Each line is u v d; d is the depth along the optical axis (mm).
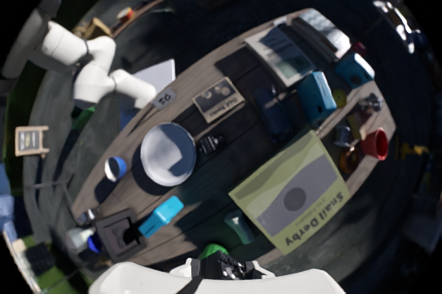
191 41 1209
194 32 1206
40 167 1677
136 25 1290
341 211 1076
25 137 937
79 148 1388
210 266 130
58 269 1065
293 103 422
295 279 84
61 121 1471
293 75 386
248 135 438
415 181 845
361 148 385
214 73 446
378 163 1012
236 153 442
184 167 448
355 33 980
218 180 448
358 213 1046
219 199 448
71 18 1225
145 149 457
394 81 911
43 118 1637
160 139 459
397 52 812
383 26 806
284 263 1139
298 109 420
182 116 457
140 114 474
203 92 419
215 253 147
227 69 441
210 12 1186
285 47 386
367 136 348
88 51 215
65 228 1547
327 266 1078
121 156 485
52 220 1663
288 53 386
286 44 385
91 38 652
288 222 367
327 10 1017
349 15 960
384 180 993
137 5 739
